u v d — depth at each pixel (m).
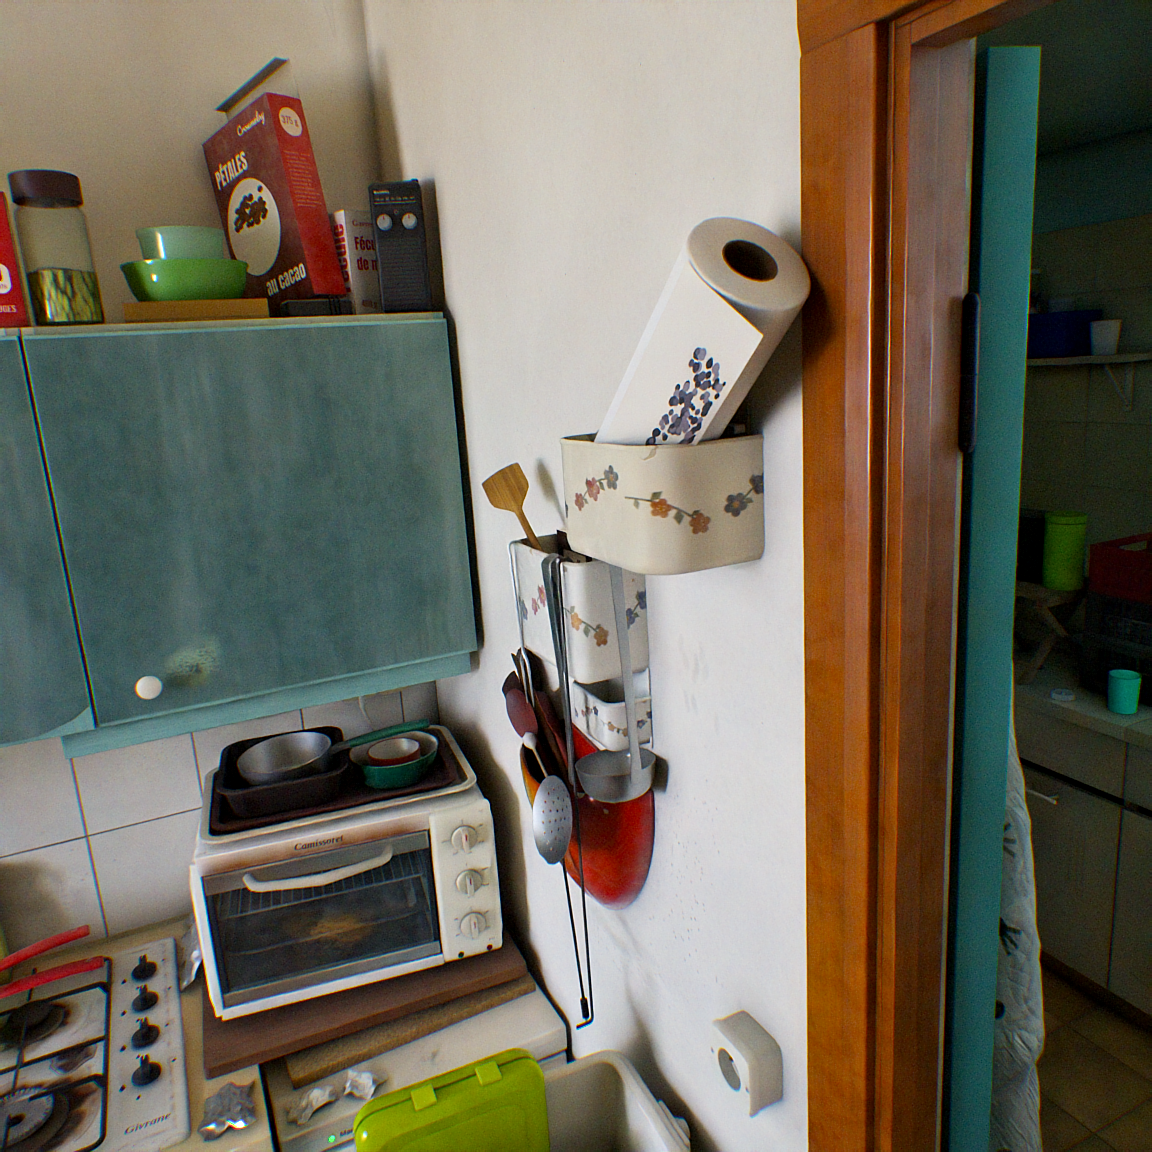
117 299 1.486
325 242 1.393
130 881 1.650
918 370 0.609
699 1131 1.064
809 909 0.770
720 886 0.930
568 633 0.970
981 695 0.709
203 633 1.303
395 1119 0.961
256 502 1.304
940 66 0.589
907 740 0.669
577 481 0.821
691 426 0.697
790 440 0.719
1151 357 2.609
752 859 0.867
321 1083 1.325
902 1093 0.740
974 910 0.753
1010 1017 0.839
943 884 0.737
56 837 1.581
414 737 1.582
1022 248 0.636
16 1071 1.280
